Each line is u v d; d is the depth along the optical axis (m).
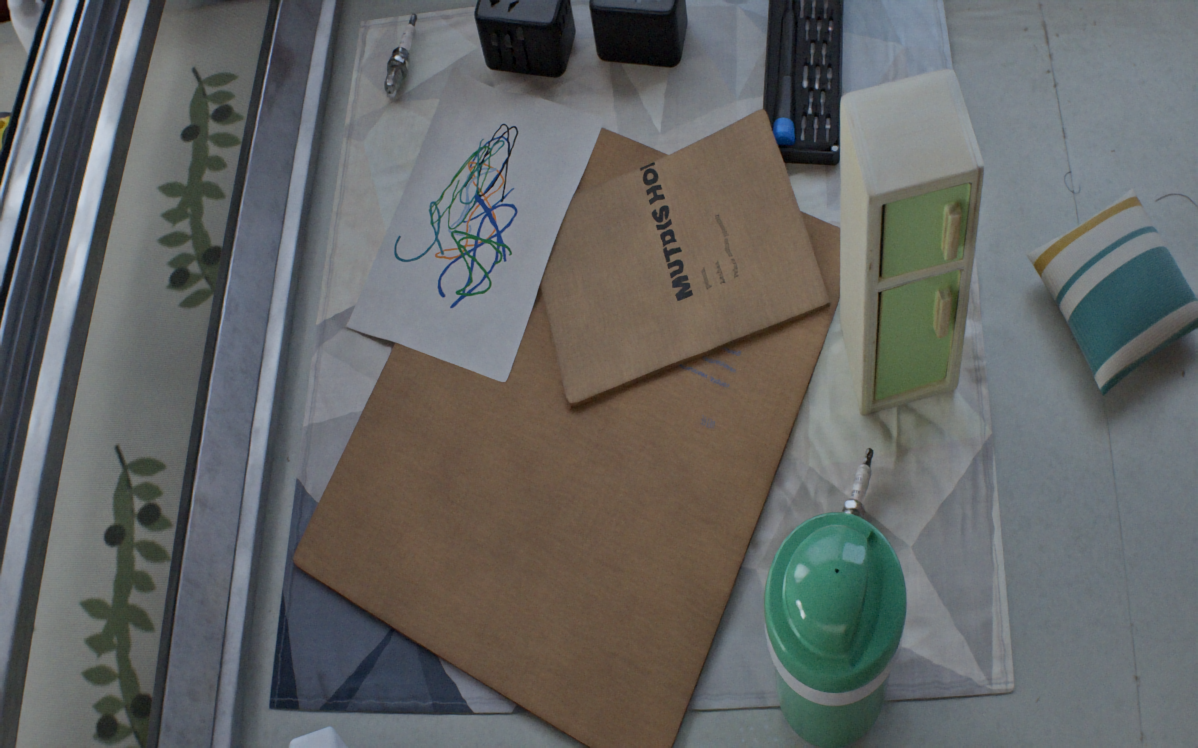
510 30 1.091
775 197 1.023
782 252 1.006
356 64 1.168
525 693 0.897
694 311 0.998
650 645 0.899
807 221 1.023
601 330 1.002
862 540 0.757
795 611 0.751
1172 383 0.924
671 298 1.005
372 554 0.958
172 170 1.152
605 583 0.922
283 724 0.917
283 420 1.024
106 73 1.041
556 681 0.898
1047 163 1.020
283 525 0.985
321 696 0.921
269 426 1.003
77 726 0.936
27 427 0.918
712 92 1.094
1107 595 0.867
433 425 0.995
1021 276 0.981
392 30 1.179
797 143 1.045
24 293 0.913
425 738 0.899
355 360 1.035
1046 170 1.018
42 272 0.946
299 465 1.003
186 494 0.948
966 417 0.939
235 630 0.933
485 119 1.116
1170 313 0.910
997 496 0.910
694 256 1.017
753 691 0.879
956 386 0.944
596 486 0.953
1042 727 0.837
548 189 1.068
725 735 0.870
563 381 0.989
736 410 0.963
